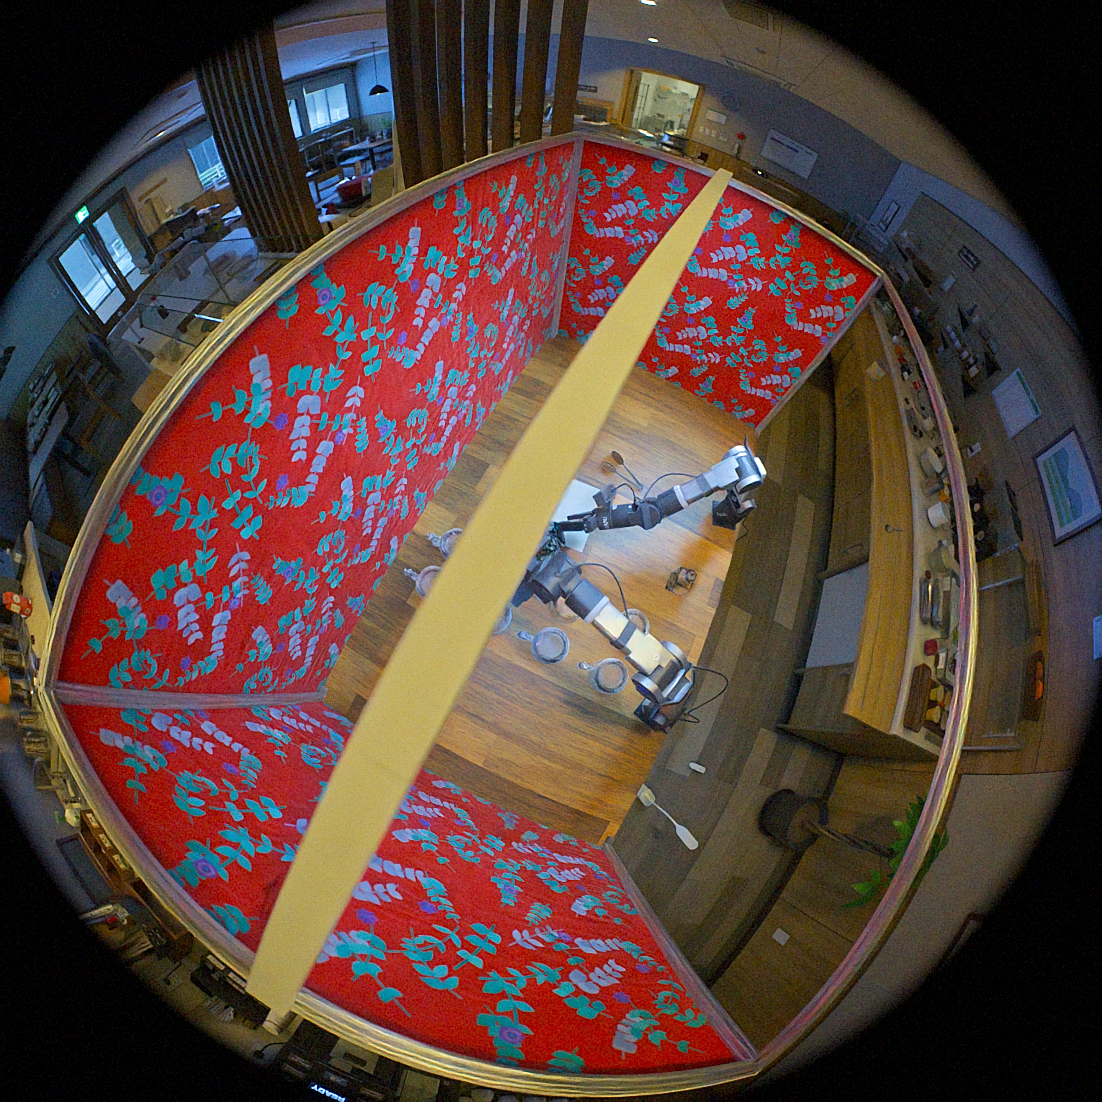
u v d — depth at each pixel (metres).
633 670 0.980
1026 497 0.689
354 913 0.249
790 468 2.154
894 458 1.286
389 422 0.714
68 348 1.931
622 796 0.865
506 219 0.644
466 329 0.793
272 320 0.337
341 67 2.268
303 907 0.116
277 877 0.233
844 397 2.168
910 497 1.220
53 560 0.972
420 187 0.381
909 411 1.355
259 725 0.538
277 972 0.088
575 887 0.533
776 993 0.613
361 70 2.599
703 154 2.691
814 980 0.521
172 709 0.361
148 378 1.299
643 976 0.272
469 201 0.508
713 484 0.790
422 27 0.291
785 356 0.945
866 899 0.520
